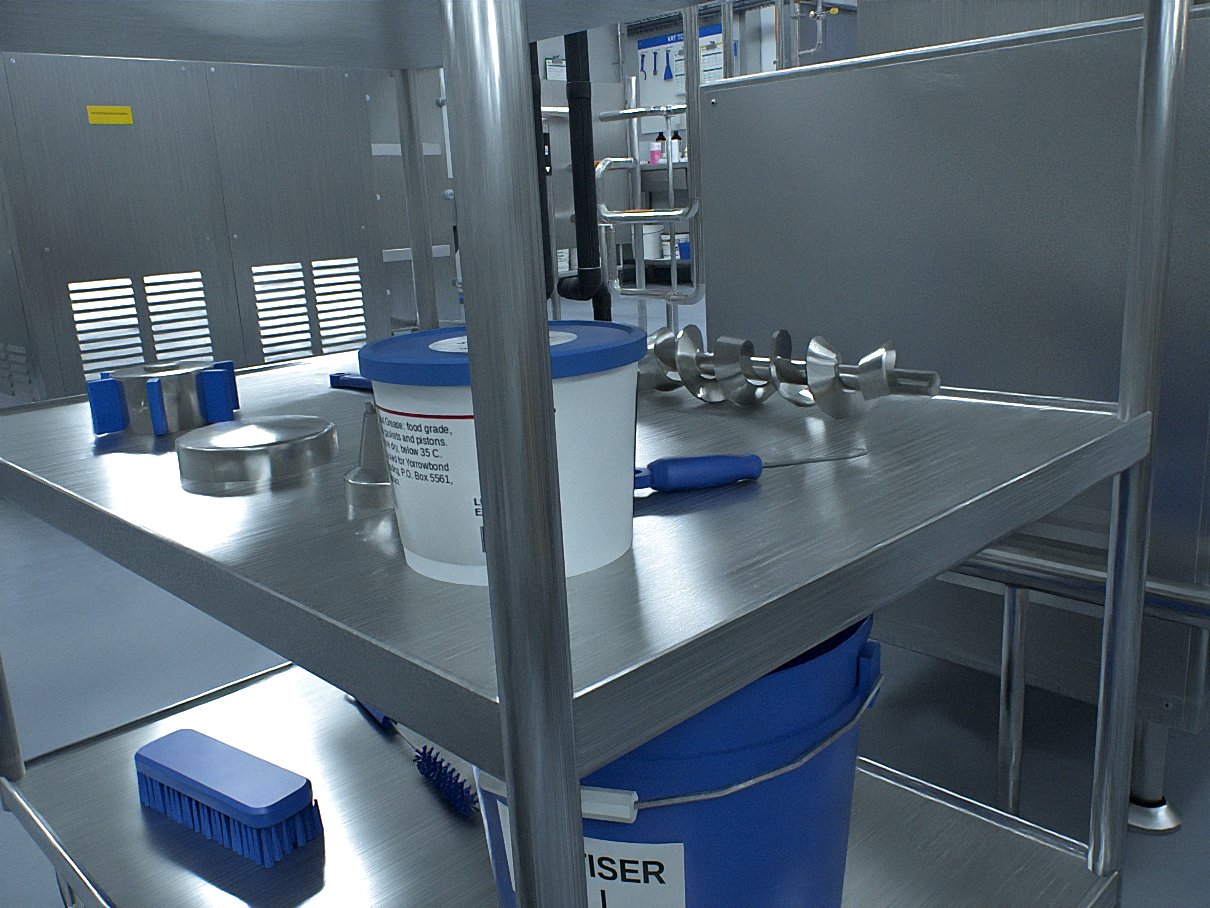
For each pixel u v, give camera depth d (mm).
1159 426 953
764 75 1182
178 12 778
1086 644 1046
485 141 280
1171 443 949
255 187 2727
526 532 306
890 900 743
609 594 430
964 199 1041
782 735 563
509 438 299
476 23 272
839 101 1118
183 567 505
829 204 1153
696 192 3490
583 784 566
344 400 916
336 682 410
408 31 919
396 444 449
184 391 820
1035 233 997
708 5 7575
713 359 781
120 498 628
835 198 1146
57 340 2443
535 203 291
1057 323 1000
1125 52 909
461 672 366
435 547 452
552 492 310
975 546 515
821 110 1136
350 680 401
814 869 614
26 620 1848
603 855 577
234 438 667
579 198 3152
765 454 644
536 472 304
